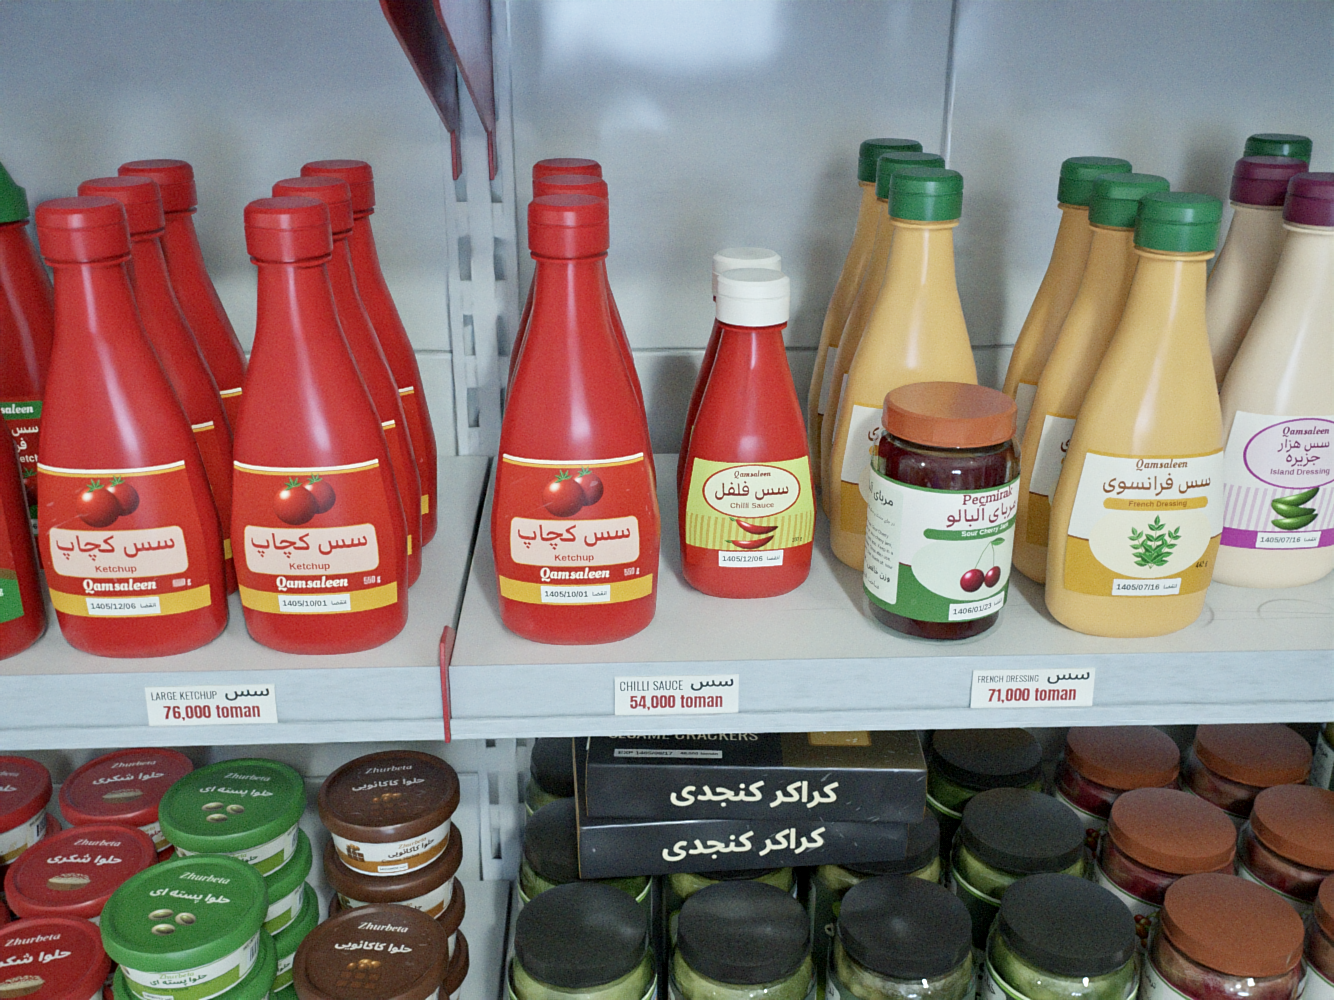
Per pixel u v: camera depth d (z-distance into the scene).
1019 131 0.892
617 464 0.643
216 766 0.889
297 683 0.657
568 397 0.631
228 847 0.822
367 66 0.859
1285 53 0.882
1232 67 0.884
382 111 0.869
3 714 0.655
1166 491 0.654
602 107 0.874
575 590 0.660
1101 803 0.945
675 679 0.664
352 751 1.044
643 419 0.656
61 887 0.847
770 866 0.833
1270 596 0.734
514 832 1.047
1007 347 0.950
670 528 0.815
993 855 0.859
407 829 0.832
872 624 0.702
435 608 0.716
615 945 0.770
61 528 0.635
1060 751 1.073
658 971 0.967
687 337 0.934
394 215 0.894
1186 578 0.673
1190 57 0.880
